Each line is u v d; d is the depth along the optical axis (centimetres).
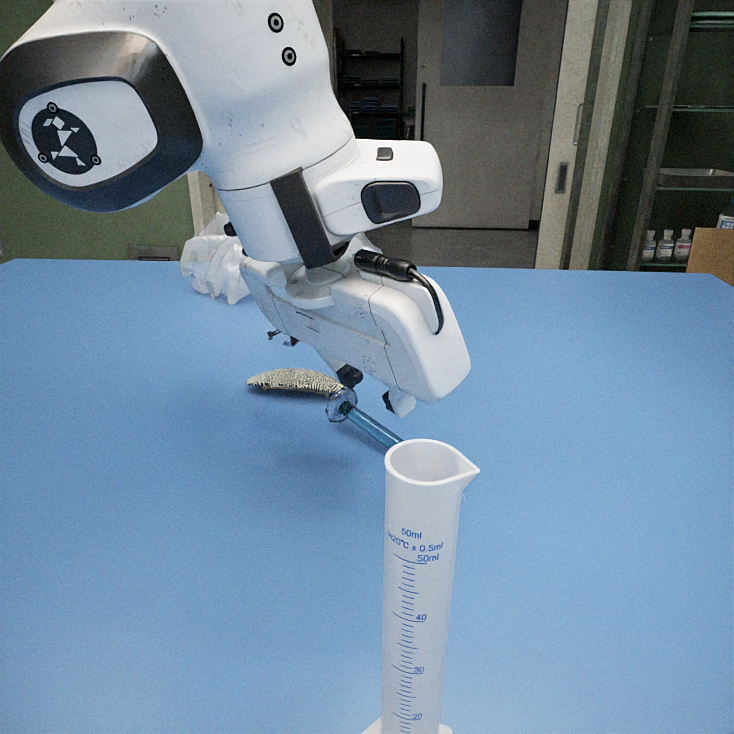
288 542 38.5
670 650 30.8
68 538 38.7
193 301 84.6
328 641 31.4
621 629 32.1
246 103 27.3
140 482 44.5
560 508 41.7
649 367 63.8
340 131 30.5
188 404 55.9
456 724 27.2
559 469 46.1
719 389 59.0
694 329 74.5
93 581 35.3
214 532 39.4
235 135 28.6
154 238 268.2
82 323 76.2
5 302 84.3
